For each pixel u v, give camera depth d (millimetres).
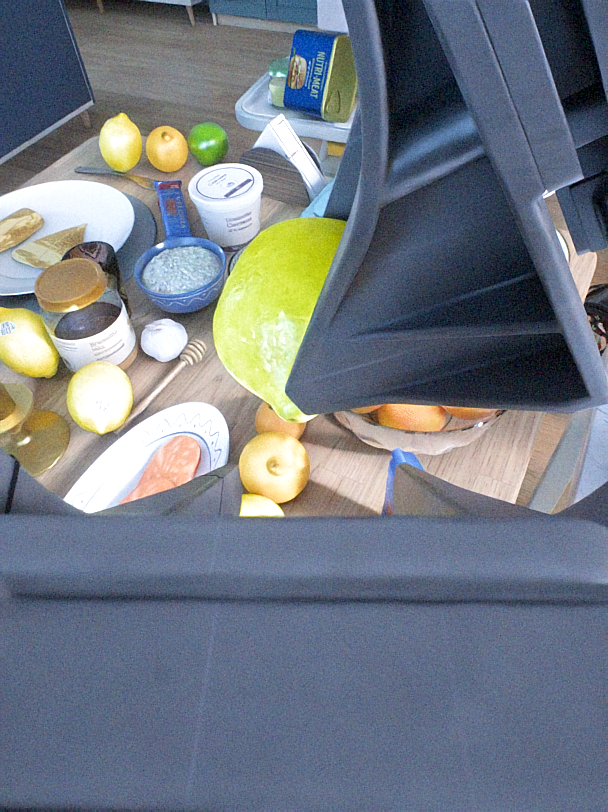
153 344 623
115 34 3467
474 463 538
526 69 72
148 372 640
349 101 963
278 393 172
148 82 2977
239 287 173
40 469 562
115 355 609
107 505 528
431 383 143
